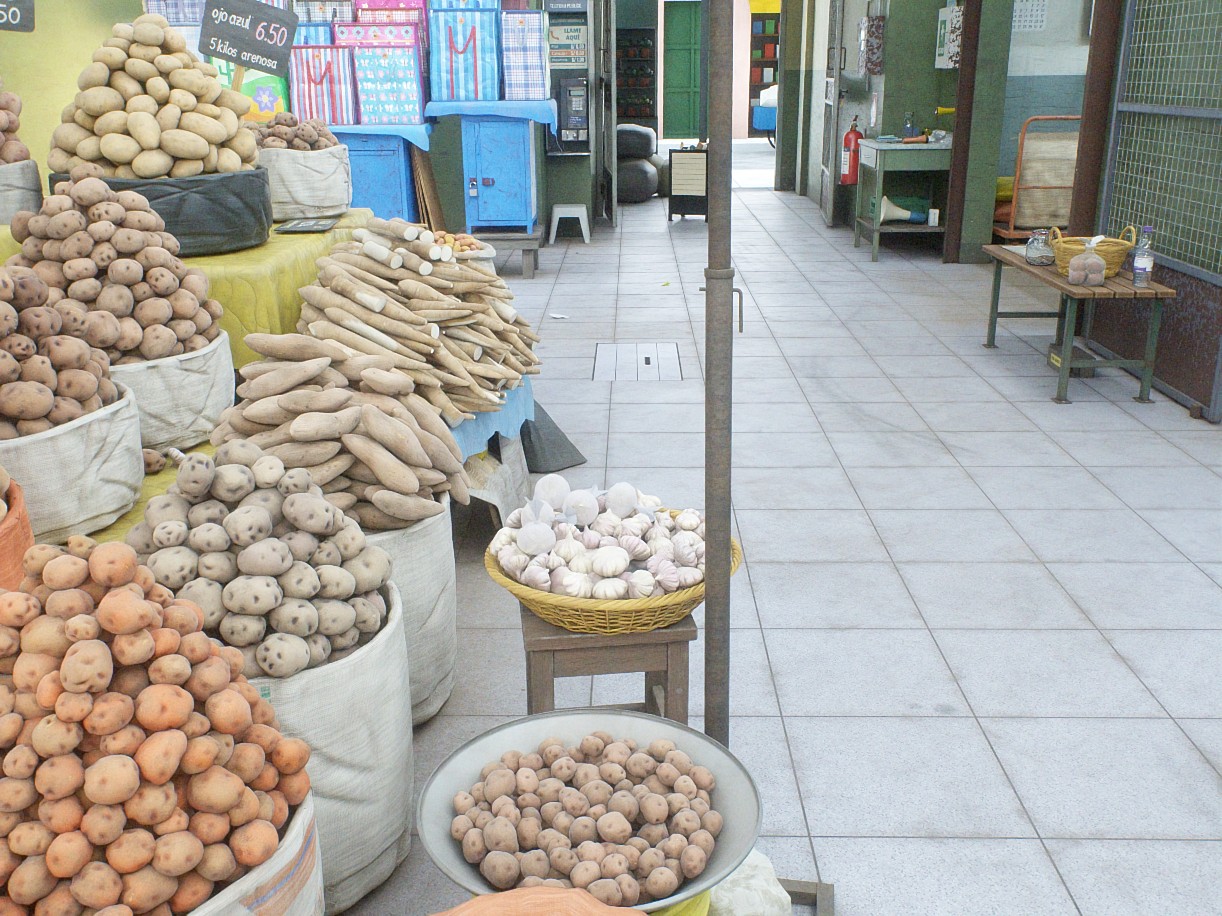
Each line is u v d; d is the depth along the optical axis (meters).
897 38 8.344
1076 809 2.124
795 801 2.152
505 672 2.623
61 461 2.003
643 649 1.919
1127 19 5.084
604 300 6.831
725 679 1.798
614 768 1.512
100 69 3.106
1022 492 3.693
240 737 1.385
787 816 2.110
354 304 2.905
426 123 7.276
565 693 2.532
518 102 7.172
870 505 3.597
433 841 1.389
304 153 3.864
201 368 2.559
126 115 3.108
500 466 3.402
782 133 12.607
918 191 8.673
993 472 3.877
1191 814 2.108
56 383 2.044
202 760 1.271
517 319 3.428
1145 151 5.075
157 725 1.254
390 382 2.325
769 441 4.223
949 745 2.325
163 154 3.113
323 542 1.798
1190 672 2.596
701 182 10.142
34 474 1.977
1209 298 4.397
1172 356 4.695
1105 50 5.387
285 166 3.849
